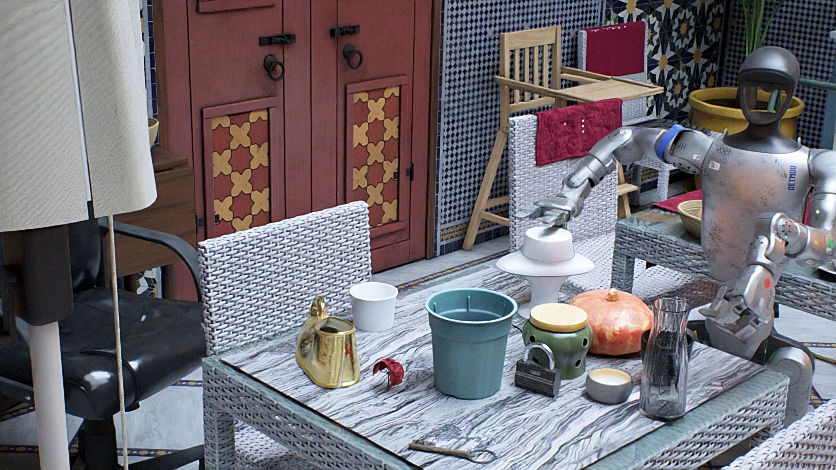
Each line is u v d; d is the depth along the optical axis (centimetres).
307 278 270.3
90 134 138.7
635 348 228.4
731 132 556.8
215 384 225.7
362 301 237.5
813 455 182.9
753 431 221.4
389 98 462.1
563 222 256.2
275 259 263.0
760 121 235.8
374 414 206.4
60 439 161.0
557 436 200.5
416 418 205.4
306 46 427.1
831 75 535.4
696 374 224.7
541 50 517.4
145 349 279.3
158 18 381.0
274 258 266.8
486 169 499.3
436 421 204.5
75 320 305.7
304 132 436.6
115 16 136.5
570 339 217.7
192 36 392.8
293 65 425.2
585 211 389.3
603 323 226.9
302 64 427.9
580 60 526.2
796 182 235.7
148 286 404.7
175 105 394.8
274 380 218.0
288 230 264.2
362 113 454.2
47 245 150.3
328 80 438.3
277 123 425.3
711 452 212.7
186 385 384.3
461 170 500.9
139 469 315.2
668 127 540.6
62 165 136.9
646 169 597.7
